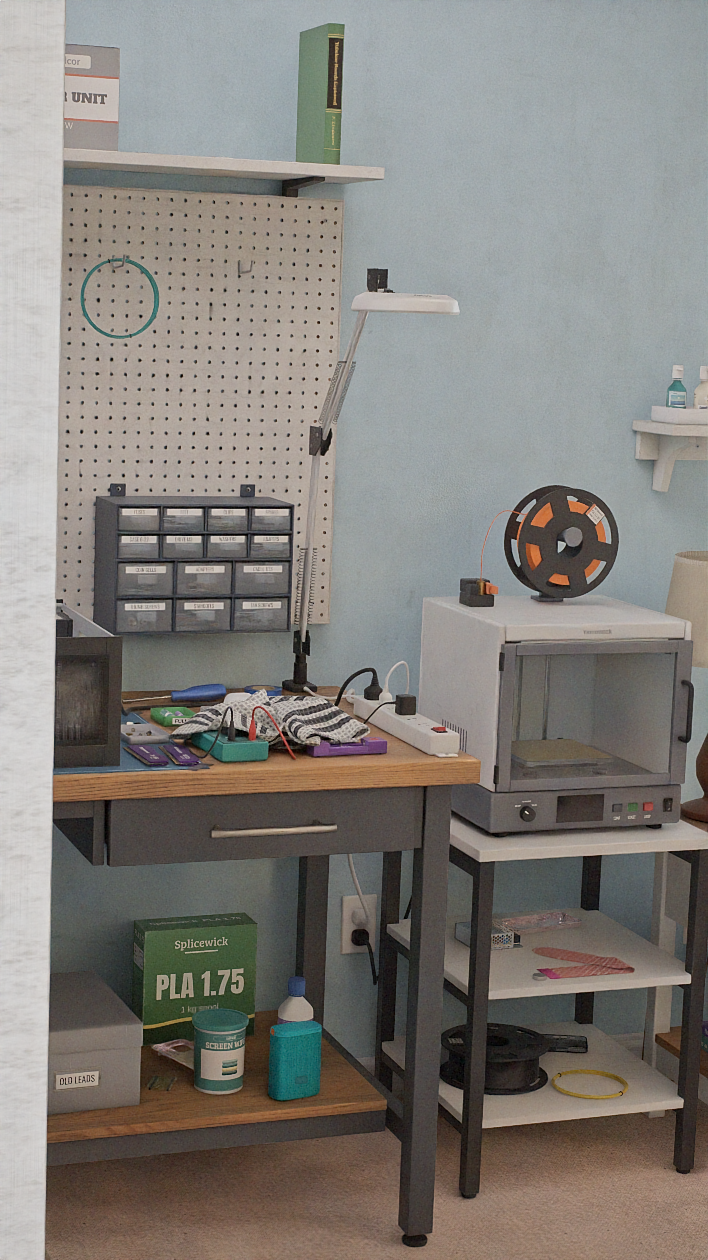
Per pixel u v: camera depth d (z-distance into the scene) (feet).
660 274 13.732
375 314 13.121
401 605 13.463
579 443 13.715
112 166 12.055
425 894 11.404
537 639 12.187
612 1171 12.849
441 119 13.080
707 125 13.689
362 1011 13.788
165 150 12.534
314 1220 12.008
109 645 10.649
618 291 13.650
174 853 10.856
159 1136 11.501
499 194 13.279
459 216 13.212
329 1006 13.704
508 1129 13.446
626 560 13.953
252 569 12.493
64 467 12.528
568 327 13.569
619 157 13.516
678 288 13.790
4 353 2.719
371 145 12.954
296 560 13.183
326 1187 12.462
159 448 12.705
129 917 13.158
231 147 12.664
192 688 12.556
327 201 12.830
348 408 13.152
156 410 12.664
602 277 13.598
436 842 11.381
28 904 2.837
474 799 12.453
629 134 13.516
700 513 14.086
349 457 13.201
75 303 12.409
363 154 12.945
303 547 13.102
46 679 2.800
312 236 12.831
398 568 13.420
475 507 13.536
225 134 12.641
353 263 13.025
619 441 13.809
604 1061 13.376
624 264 13.636
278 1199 12.271
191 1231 11.808
